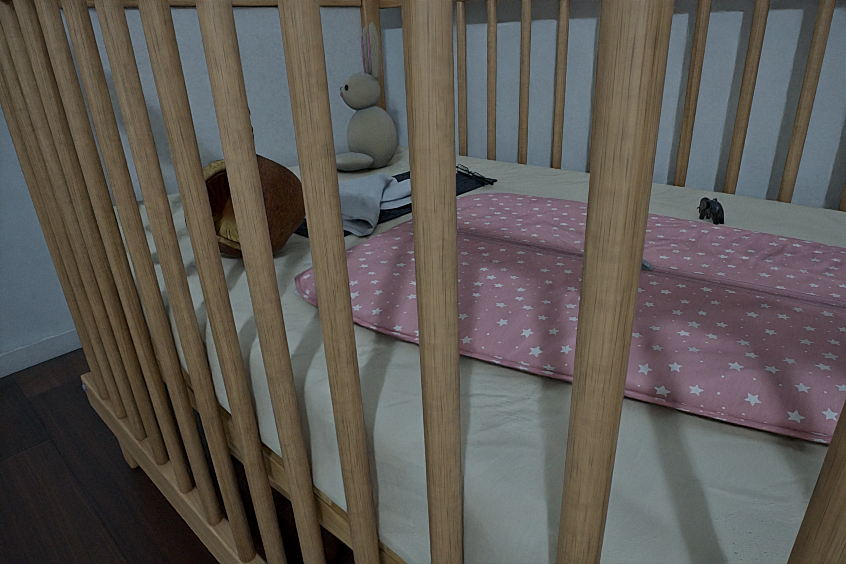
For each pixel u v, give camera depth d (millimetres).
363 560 363
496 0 988
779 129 793
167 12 324
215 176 620
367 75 1000
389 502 363
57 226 701
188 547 863
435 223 210
